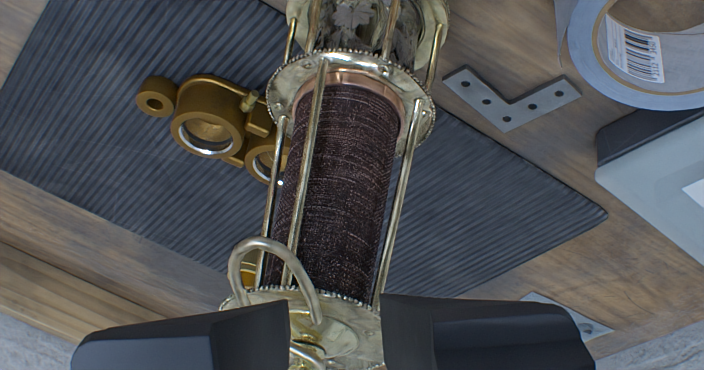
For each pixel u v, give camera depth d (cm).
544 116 54.2
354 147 36.0
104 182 66.3
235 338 18.3
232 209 66.8
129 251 75.4
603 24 45.3
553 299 72.4
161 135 60.4
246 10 49.7
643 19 46.6
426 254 68.3
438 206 62.9
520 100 52.7
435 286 72.2
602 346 78.3
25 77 57.1
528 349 16.3
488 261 68.0
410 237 66.7
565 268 68.2
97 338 16.4
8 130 62.4
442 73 52.4
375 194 35.7
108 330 16.7
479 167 58.6
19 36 54.4
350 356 34.5
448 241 66.4
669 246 63.9
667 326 73.9
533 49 49.7
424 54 44.6
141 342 16.3
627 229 62.8
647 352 81.3
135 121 59.5
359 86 37.6
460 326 16.4
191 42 52.4
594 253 65.9
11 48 55.5
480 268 69.0
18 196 70.7
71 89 57.5
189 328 16.7
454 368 15.8
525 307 16.7
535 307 16.7
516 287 71.5
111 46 53.6
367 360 34.6
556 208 61.2
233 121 53.5
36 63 55.8
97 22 51.9
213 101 53.4
